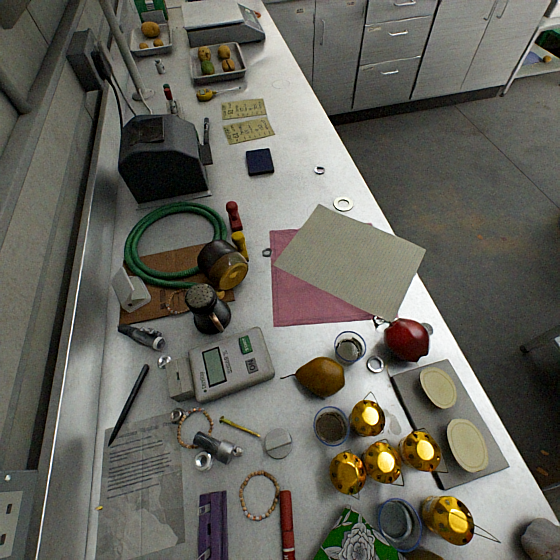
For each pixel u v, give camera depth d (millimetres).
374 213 760
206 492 465
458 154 2241
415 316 607
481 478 461
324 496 457
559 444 1239
